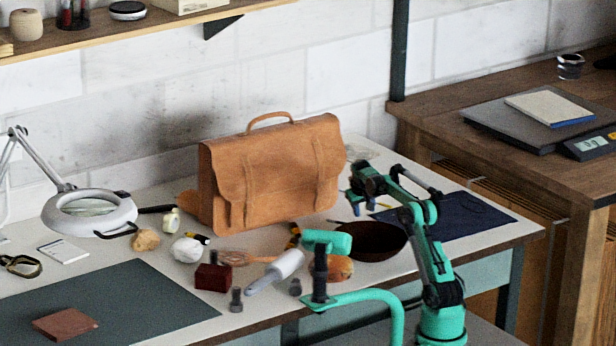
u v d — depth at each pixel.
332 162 3.852
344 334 3.565
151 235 3.786
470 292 3.818
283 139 3.804
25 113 3.869
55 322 3.472
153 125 4.069
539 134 4.036
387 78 4.394
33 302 3.588
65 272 3.722
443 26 4.415
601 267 4.012
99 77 3.927
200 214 3.880
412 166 4.180
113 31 3.668
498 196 4.270
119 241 3.857
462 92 4.453
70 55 3.861
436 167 4.478
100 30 3.679
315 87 4.279
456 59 4.493
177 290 3.608
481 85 4.496
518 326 4.341
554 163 3.980
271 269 3.610
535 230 3.802
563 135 4.023
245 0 3.838
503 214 3.887
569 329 4.037
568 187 3.850
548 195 3.999
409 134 4.420
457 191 4.022
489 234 3.795
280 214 3.867
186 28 3.993
